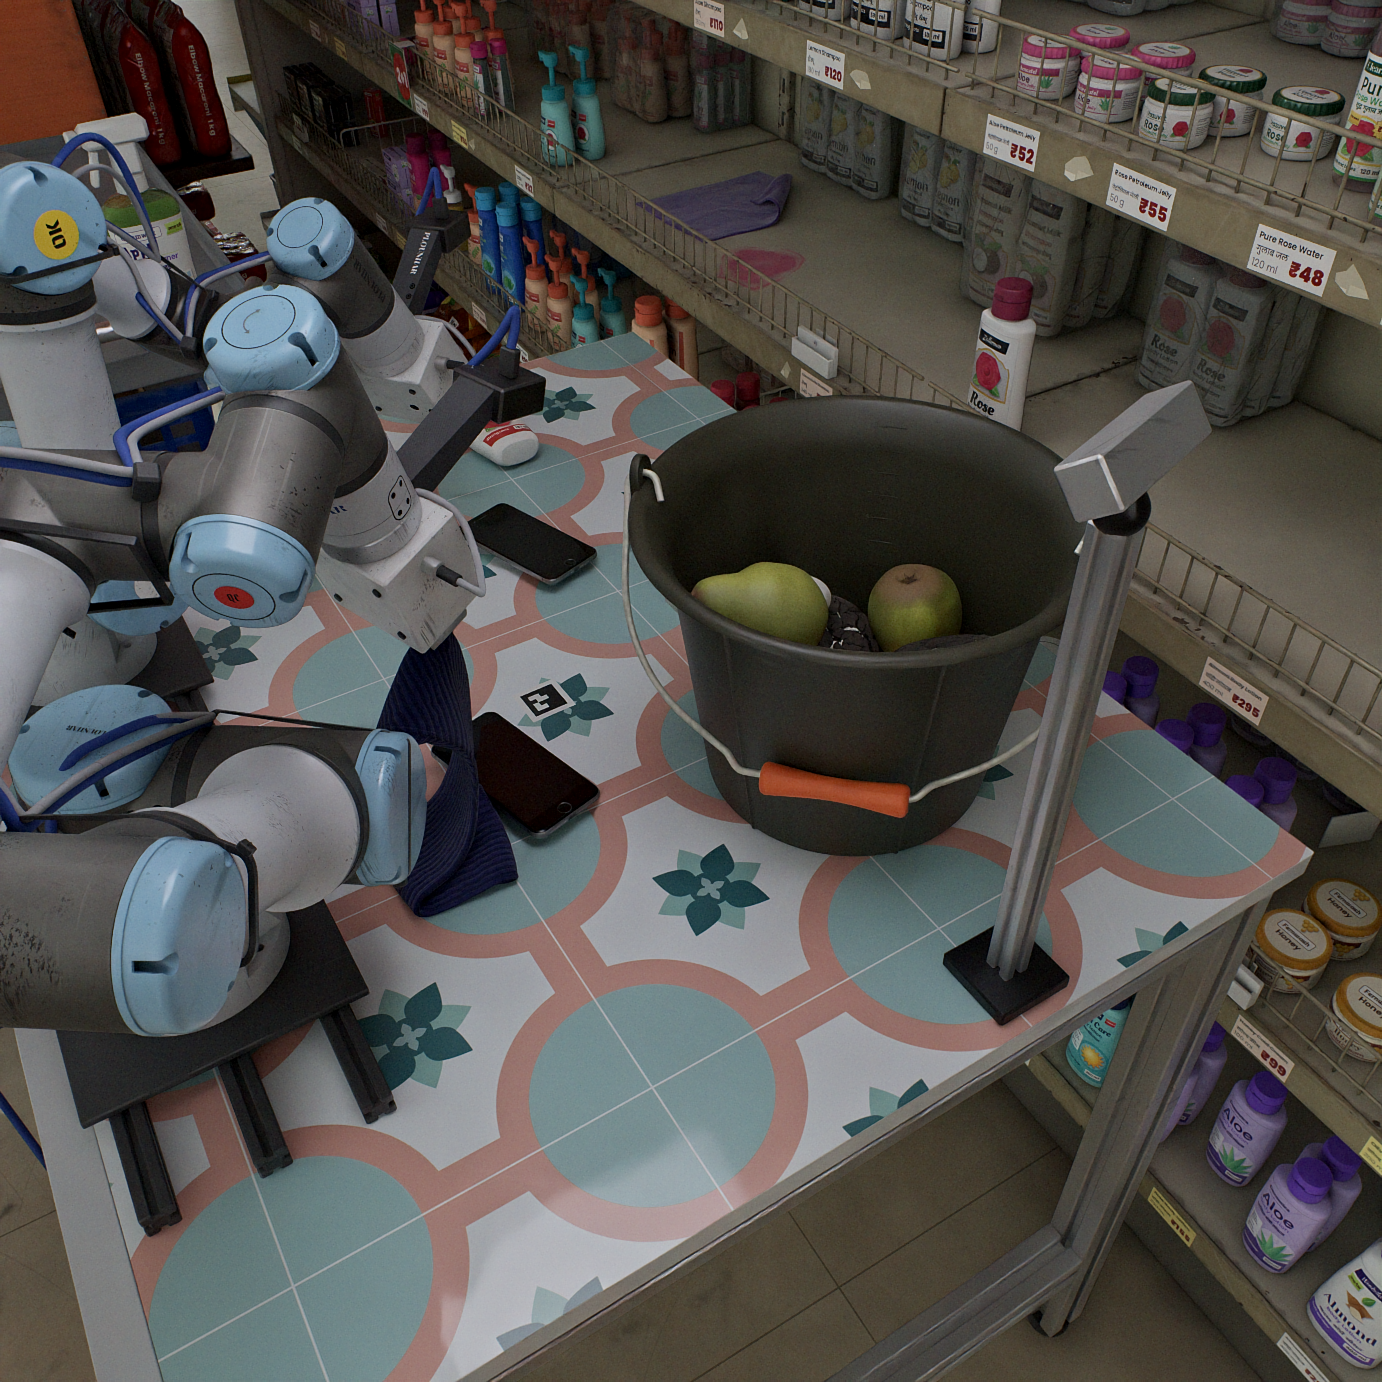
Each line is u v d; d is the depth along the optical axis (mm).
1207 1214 1405
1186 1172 1442
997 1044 807
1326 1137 1471
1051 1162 1643
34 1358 1482
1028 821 741
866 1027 818
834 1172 806
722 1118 771
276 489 581
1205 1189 1427
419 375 1060
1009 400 1252
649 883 911
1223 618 1102
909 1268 1543
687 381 1479
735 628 754
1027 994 821
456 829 918
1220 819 948
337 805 656
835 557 1023
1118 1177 1206
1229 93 887
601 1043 812
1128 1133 1162
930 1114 838
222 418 606
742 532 979
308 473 597
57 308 783
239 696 1072
